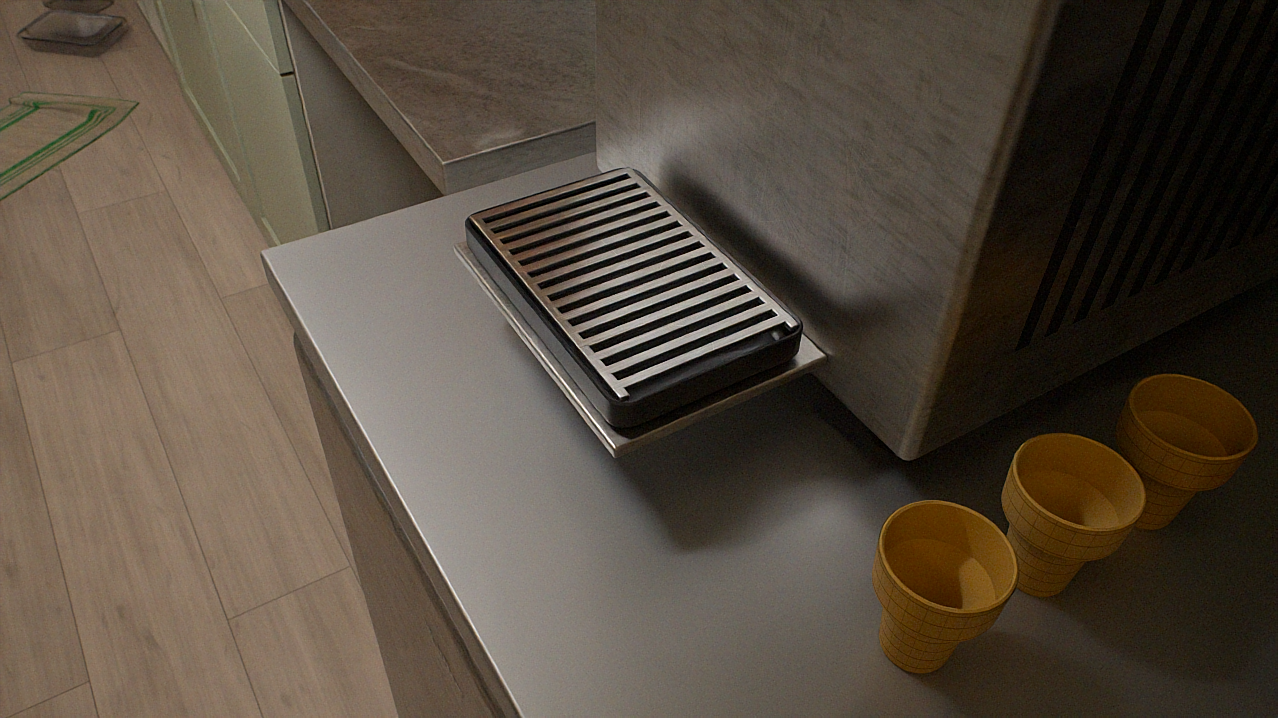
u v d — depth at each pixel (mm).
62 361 1907
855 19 455
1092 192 467
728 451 589
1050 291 506
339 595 1553
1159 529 557
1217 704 482
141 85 2665
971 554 480
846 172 498
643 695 476
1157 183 496
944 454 593
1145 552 546
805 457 588
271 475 1721
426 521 546
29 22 2901
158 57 2778
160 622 1511
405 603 693
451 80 901
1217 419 538
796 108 514
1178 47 430
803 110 510
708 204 622
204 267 2123
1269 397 636
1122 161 463
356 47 941
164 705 1417
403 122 855
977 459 591
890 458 589
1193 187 521
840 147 495
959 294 463
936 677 488
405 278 697
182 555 1599
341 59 960
